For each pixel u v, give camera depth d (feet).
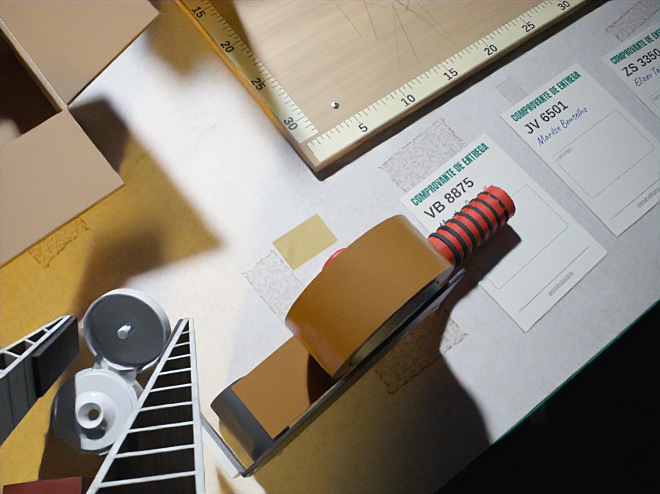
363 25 1.791
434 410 1.433
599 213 1.637
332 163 1.661
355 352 1.112
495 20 1.821
